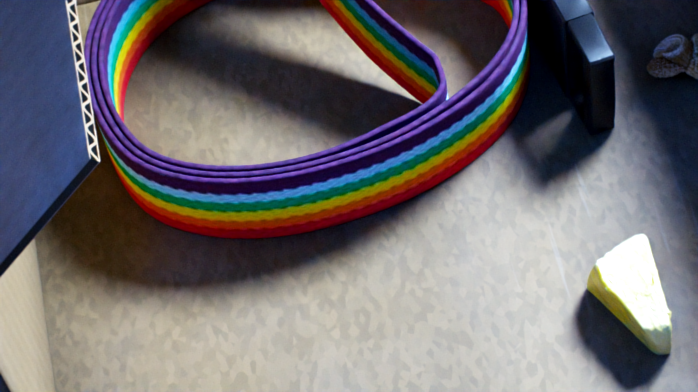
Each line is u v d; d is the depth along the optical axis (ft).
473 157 2.313
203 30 2.498
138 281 2.274
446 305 2.203
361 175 2.218
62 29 1.736
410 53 2.302
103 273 2.287
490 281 2.216
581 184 2.282
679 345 2.135
